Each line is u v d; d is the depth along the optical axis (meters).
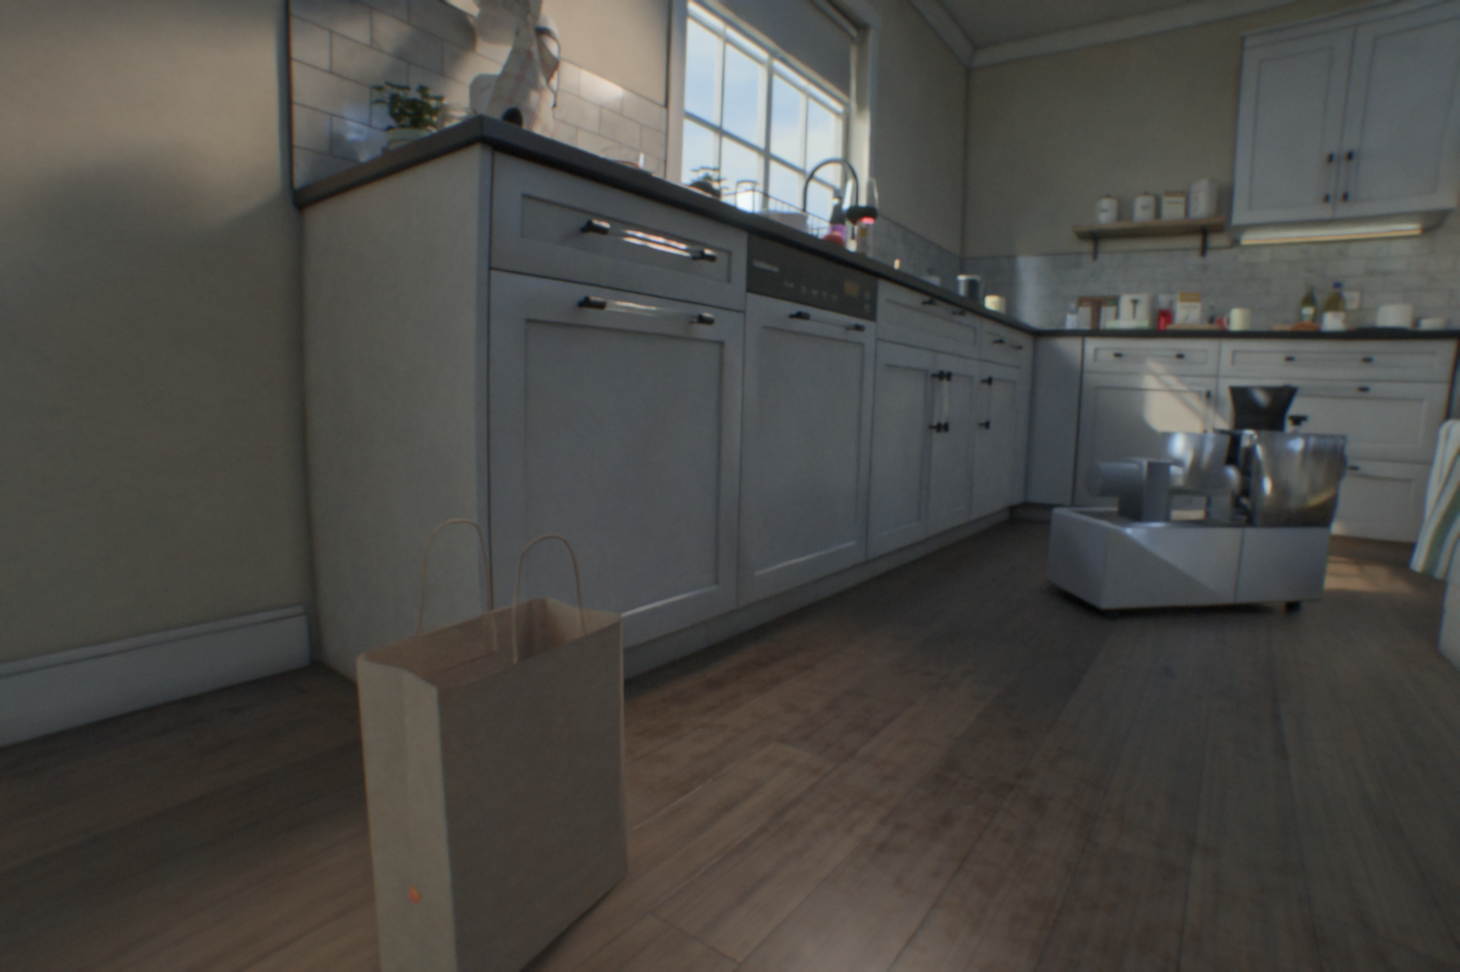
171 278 1.104
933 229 3.732
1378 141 2.707
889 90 3.182
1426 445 2.511
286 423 1.277
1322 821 0.918
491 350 0.977
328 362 1.226
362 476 1.179
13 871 0.746
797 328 1.621
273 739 1.042
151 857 0.766
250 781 0.925
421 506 1.070
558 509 1.115
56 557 1.022
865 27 2.981
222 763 0.965
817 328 1.692
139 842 0.791
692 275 1.309
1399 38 2.650
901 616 1.861
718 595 1.472
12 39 0.950
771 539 1.628
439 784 0.554
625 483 1.232
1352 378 2.623
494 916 0.606
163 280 1.095
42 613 1.016
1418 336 2.481
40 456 0.999
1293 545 1.916
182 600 1.158
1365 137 2.729
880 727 1.214
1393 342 2.541
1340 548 2.753
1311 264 3.129
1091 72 3.593
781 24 2.563
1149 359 3.053
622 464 1.222
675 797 0.971
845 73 2.979
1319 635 1.735
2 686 0.983
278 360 1.254
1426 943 0.709
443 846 0.561
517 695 0.610
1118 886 0.790
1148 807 0.958
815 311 1.678
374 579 1.185
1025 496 3.417
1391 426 2.571
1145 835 0.891
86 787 0.895
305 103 1.233
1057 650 1.617
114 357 1.055
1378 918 0.740
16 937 0.662
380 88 1.221
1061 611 1.932
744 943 0.697
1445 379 2.465
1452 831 0.905
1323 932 0.716
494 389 0.988
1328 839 0.878
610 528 1.212
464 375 0.975
